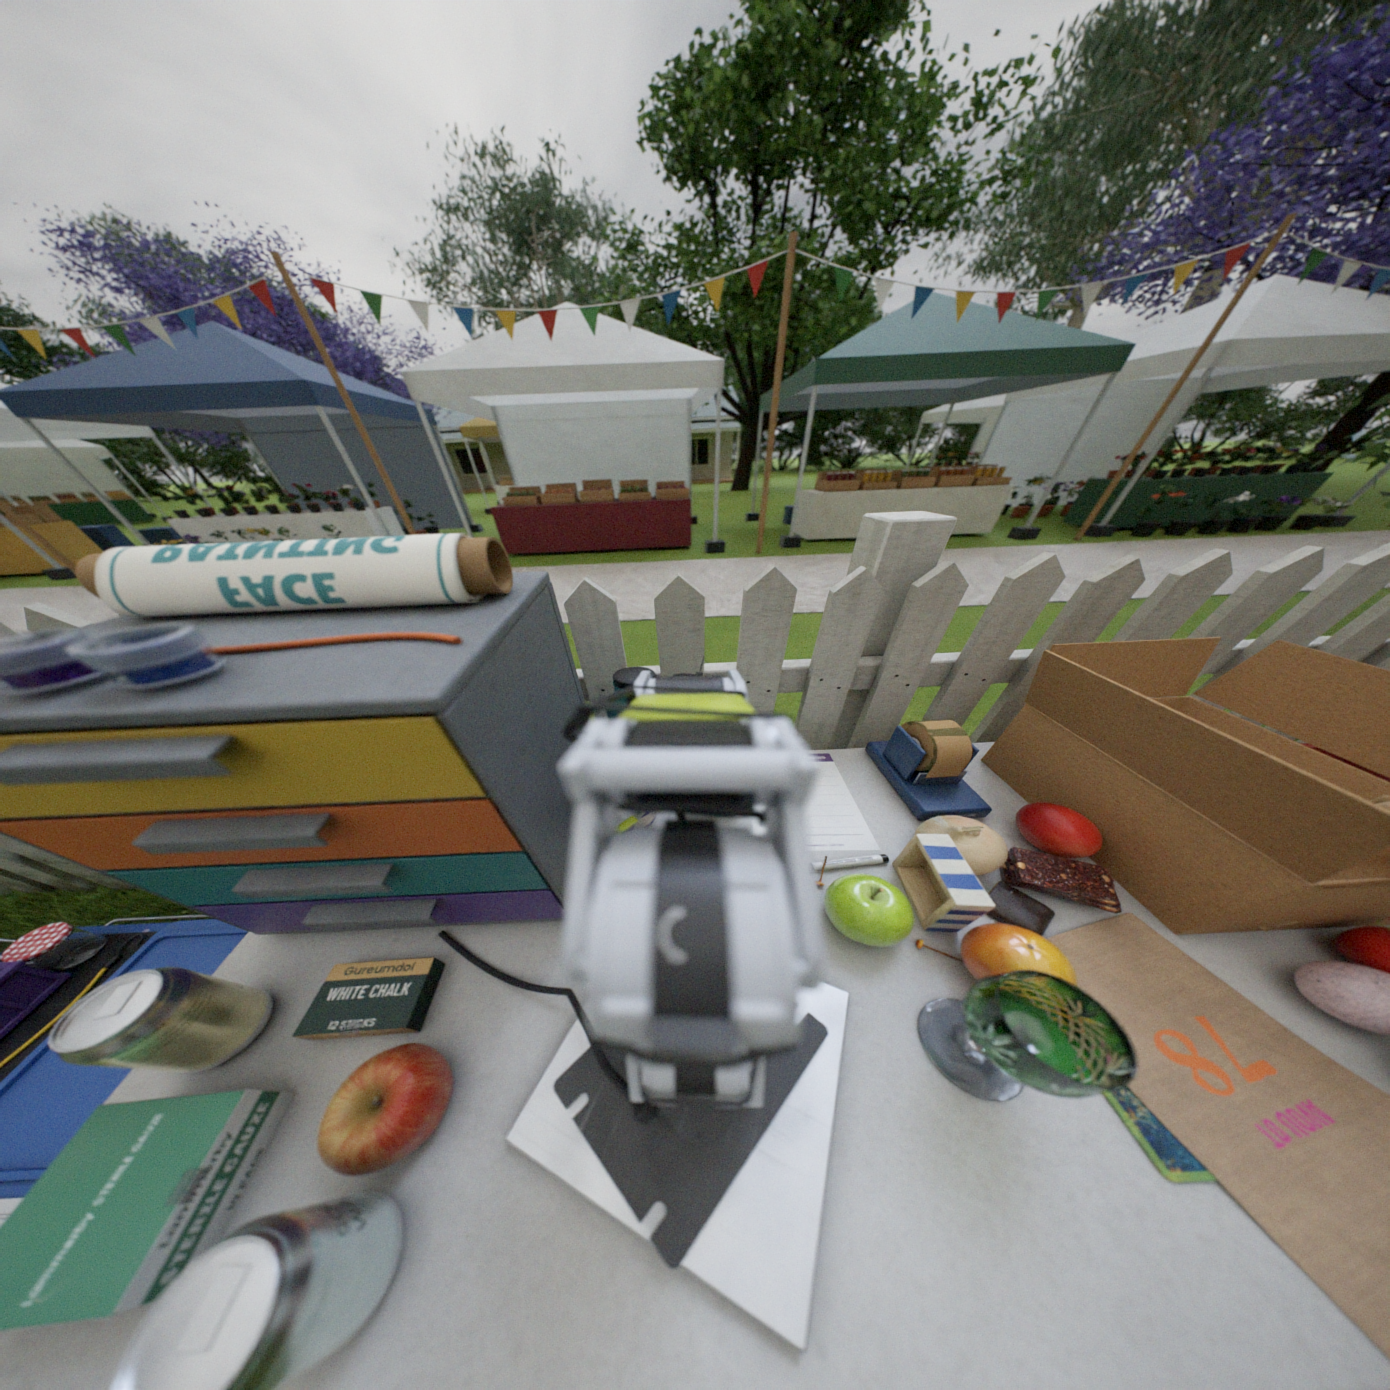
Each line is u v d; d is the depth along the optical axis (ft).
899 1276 0.804
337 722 0.684
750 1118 0.958
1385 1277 0.782
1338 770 1.432
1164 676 1.779
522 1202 0.901
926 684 2.334
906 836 1.718
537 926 1.439
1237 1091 1.006
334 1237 0.713
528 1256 0.840
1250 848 1.147
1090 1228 0.845
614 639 1.969
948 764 1.755
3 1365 0.756
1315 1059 1.051
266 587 0.999
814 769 0.406
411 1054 1.005
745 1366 0.730
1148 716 1.294
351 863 1.047
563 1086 1.019
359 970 1.255
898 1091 1.036
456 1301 0.797
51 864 3.366
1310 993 1.124
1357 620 2.100
